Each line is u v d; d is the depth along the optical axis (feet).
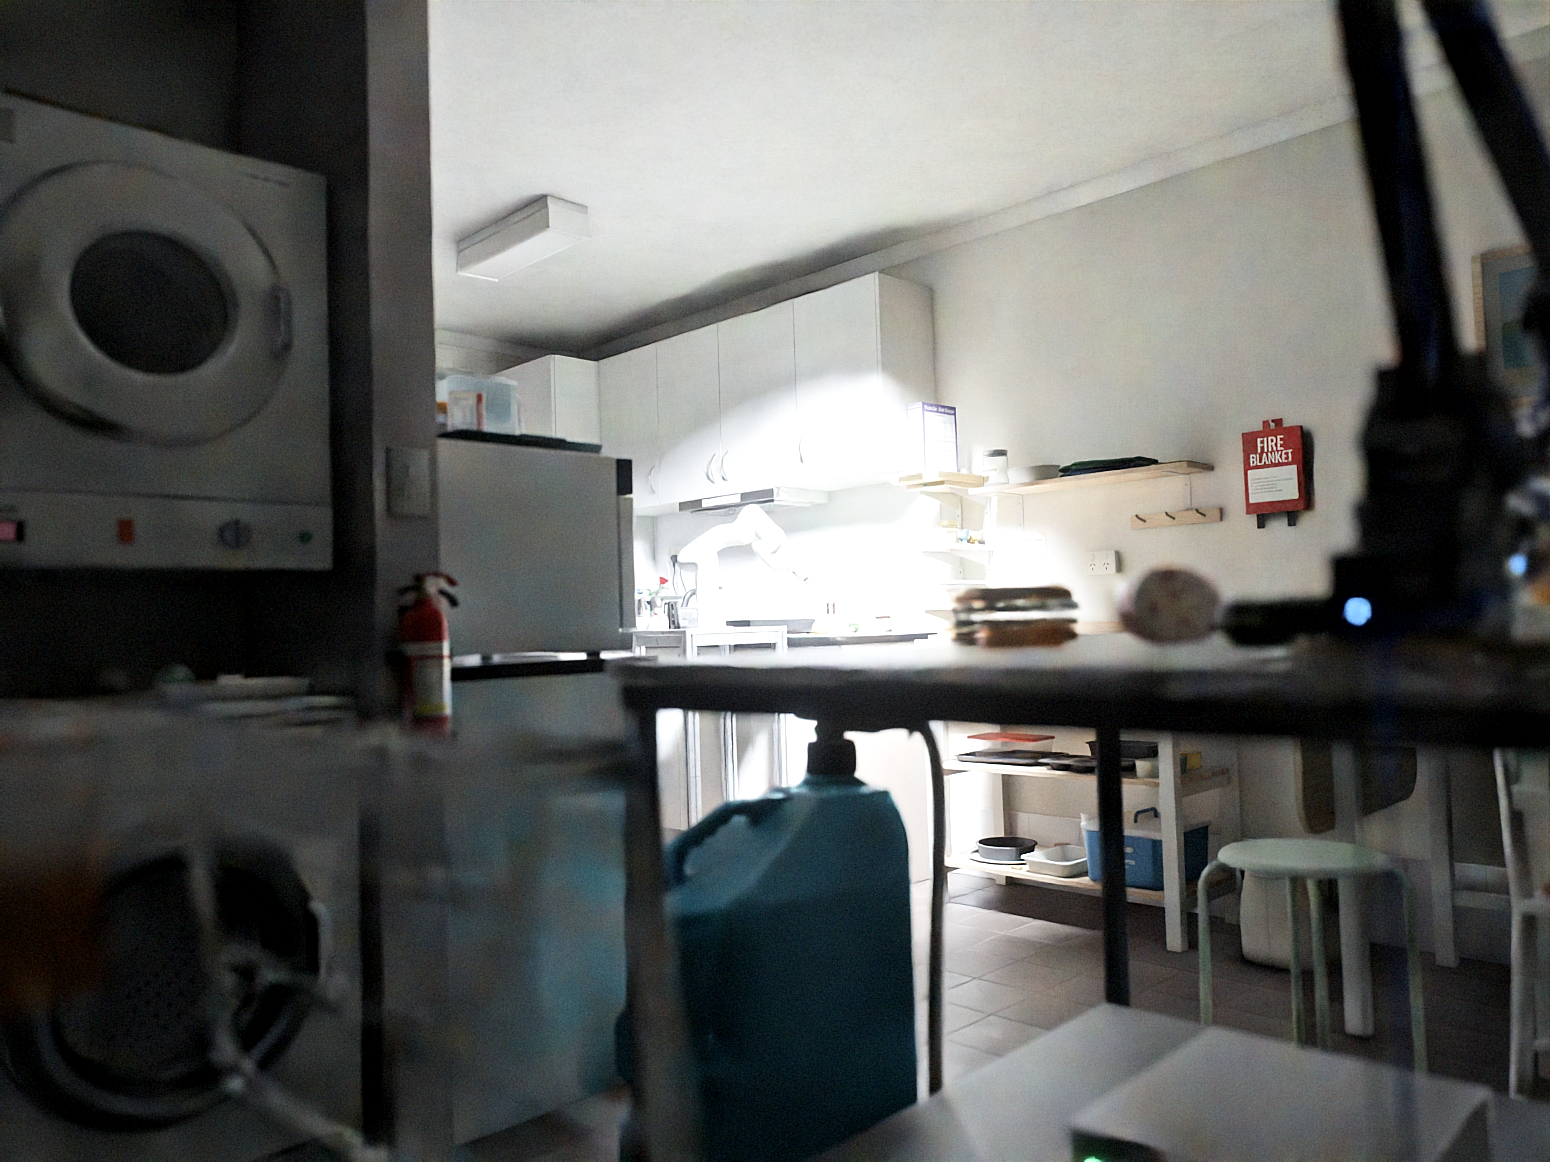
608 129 10.771
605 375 17.341
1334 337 10.719
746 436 15.053
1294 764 8.351
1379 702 2.471
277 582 7.446
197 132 7.814
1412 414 2.639
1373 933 10.423
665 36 9.108
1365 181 2.643
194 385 6.046
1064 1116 5.322
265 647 7.592
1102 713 2.960
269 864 5.894
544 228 12.385
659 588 17.562
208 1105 5.637
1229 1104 3.972
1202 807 11.623
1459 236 9.972
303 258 6.626
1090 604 12.553
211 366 6.121
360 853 6.529
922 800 13.521
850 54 9.488
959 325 13.852
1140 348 12.139
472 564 7.267
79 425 5.802
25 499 5.588
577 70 9.617
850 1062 5.703
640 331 18.138
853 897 5.757
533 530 7.597
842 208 13.017
